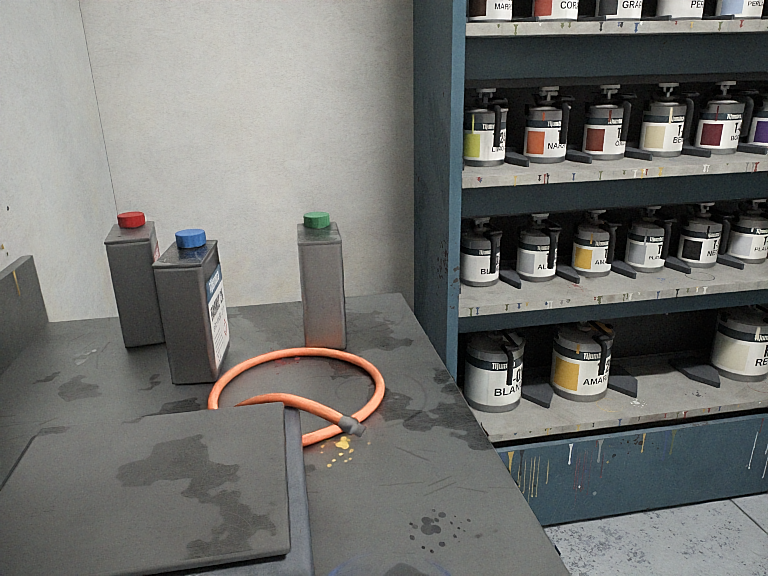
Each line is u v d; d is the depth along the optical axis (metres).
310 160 1.621
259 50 1.505
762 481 1.847
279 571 0.409
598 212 1.605
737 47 1.443
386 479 0.606
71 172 1.250
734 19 1.471
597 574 1.600
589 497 1.742
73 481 0.486
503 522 0.545
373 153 1.645
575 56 1.381
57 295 1.118
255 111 1.553
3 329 0.854
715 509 1.822
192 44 1.473
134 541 0.422
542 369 1.879
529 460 1.655
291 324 0.982
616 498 1.763
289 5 1.482
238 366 0.820
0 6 0.978
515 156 1.508
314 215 0.887
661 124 1.529
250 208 1.637
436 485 0.595
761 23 1.340
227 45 1.488
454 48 1.241
